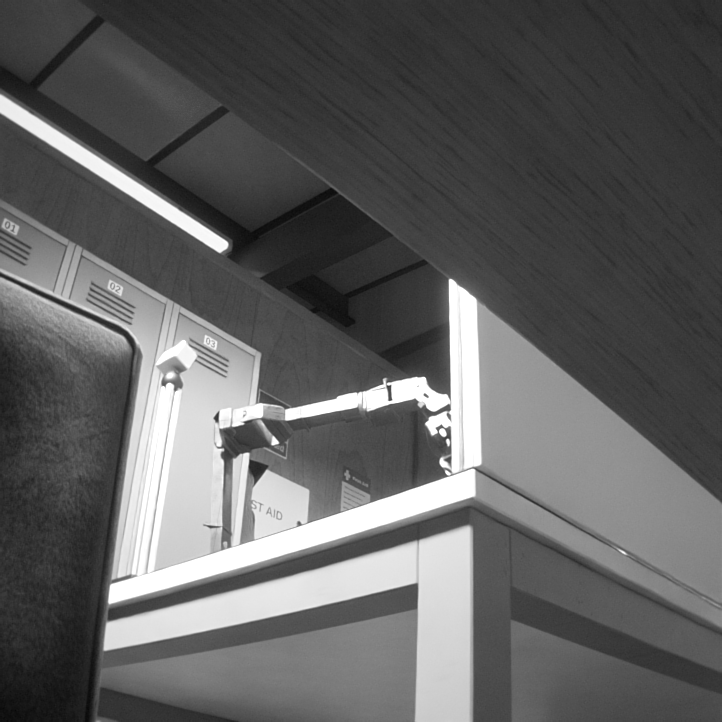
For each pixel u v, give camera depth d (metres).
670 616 0.808
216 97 0.249
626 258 0.300
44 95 3.836
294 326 3.213
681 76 0.230
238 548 0.766
